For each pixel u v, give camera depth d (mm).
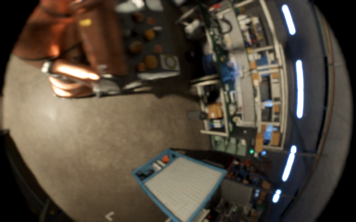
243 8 3486
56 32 146
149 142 1630
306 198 1284
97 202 1004
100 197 1046
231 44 1879
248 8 3800
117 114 1300
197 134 2484
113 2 120
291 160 3583
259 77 1625
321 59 1123
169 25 1867
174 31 1965
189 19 2259
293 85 3892
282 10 2426
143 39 724
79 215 791
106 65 215
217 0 3018
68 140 874
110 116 1236
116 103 1289
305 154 1375
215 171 1032
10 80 377
